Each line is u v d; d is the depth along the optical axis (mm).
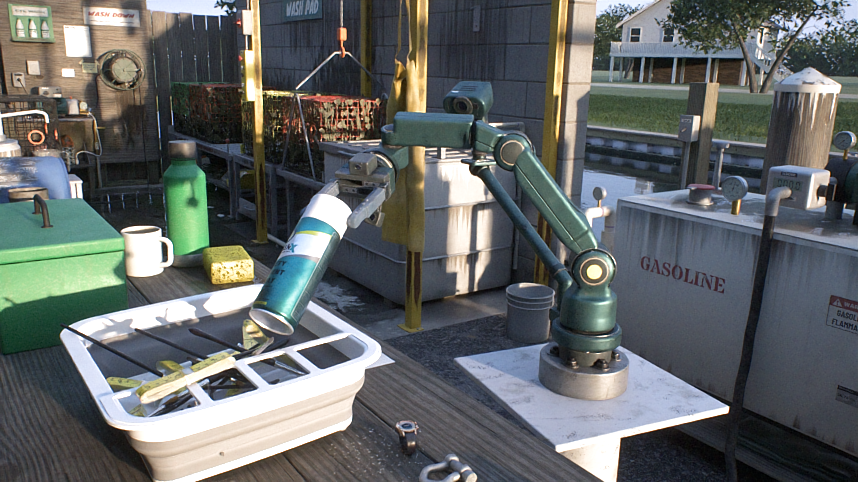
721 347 2216
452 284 3962
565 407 1108
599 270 1114
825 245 1914
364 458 851
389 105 3320
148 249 1519
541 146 3969
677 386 1192
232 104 6390
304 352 1001
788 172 2018
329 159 4282
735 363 2182
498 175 3977
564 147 3831
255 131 4984
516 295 3390
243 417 771
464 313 3823
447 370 3106
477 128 1092
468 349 3341
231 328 1085
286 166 5069
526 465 845
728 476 2127
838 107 24260
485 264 4069
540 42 3879
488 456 862
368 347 877
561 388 1146
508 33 4081
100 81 6937
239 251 1563
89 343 967
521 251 4217
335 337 909
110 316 990
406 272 3530
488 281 4112
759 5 40671
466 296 4105
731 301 2167
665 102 24639
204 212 1598
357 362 835
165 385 765
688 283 2286
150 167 7395
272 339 837
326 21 5913
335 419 869
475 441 896
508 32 4080
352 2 5513
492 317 3774
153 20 7215
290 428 829
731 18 39000
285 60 6681
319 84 6153
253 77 4869
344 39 4778
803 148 3074
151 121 7282
